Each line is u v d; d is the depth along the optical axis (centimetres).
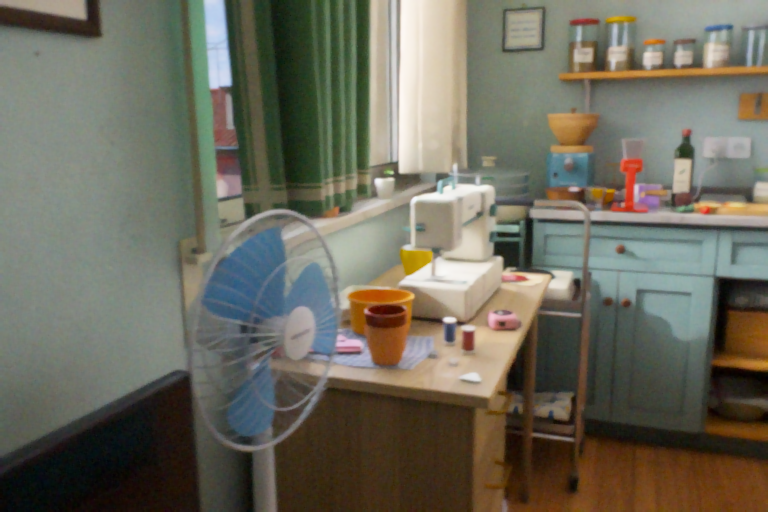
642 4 257.8
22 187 86.3
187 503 76.1
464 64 251.2
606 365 241.7
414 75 230.8
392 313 131.1
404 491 124.1
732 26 237.4
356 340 136.1
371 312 129.9
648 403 240.0
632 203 226.1
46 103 89.1
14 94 84.4
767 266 217.7
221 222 142.2
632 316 235.1
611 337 239.1
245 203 119.2
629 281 233.1
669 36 256.8
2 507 54.5
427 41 226.4
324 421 127.3
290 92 118.2
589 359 244.3
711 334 228.8
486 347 136.6
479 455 122.6
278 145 115.3
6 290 85.0
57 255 92.3
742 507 206.5
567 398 224.8
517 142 284.9
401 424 121.5
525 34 274.0
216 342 98.1
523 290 181.2
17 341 87.0
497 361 128.7
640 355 237.6
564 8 267.9
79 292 96.4
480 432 122.2
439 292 151.9
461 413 116.9
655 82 261.7
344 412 125.3
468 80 286.9
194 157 115.6
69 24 89.9
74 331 96.0
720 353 236.8
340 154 133.9
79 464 61.5
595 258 235.6
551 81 275.1
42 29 87.2
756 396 242.6
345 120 137.4
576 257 237.8
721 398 239.2
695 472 227.1
